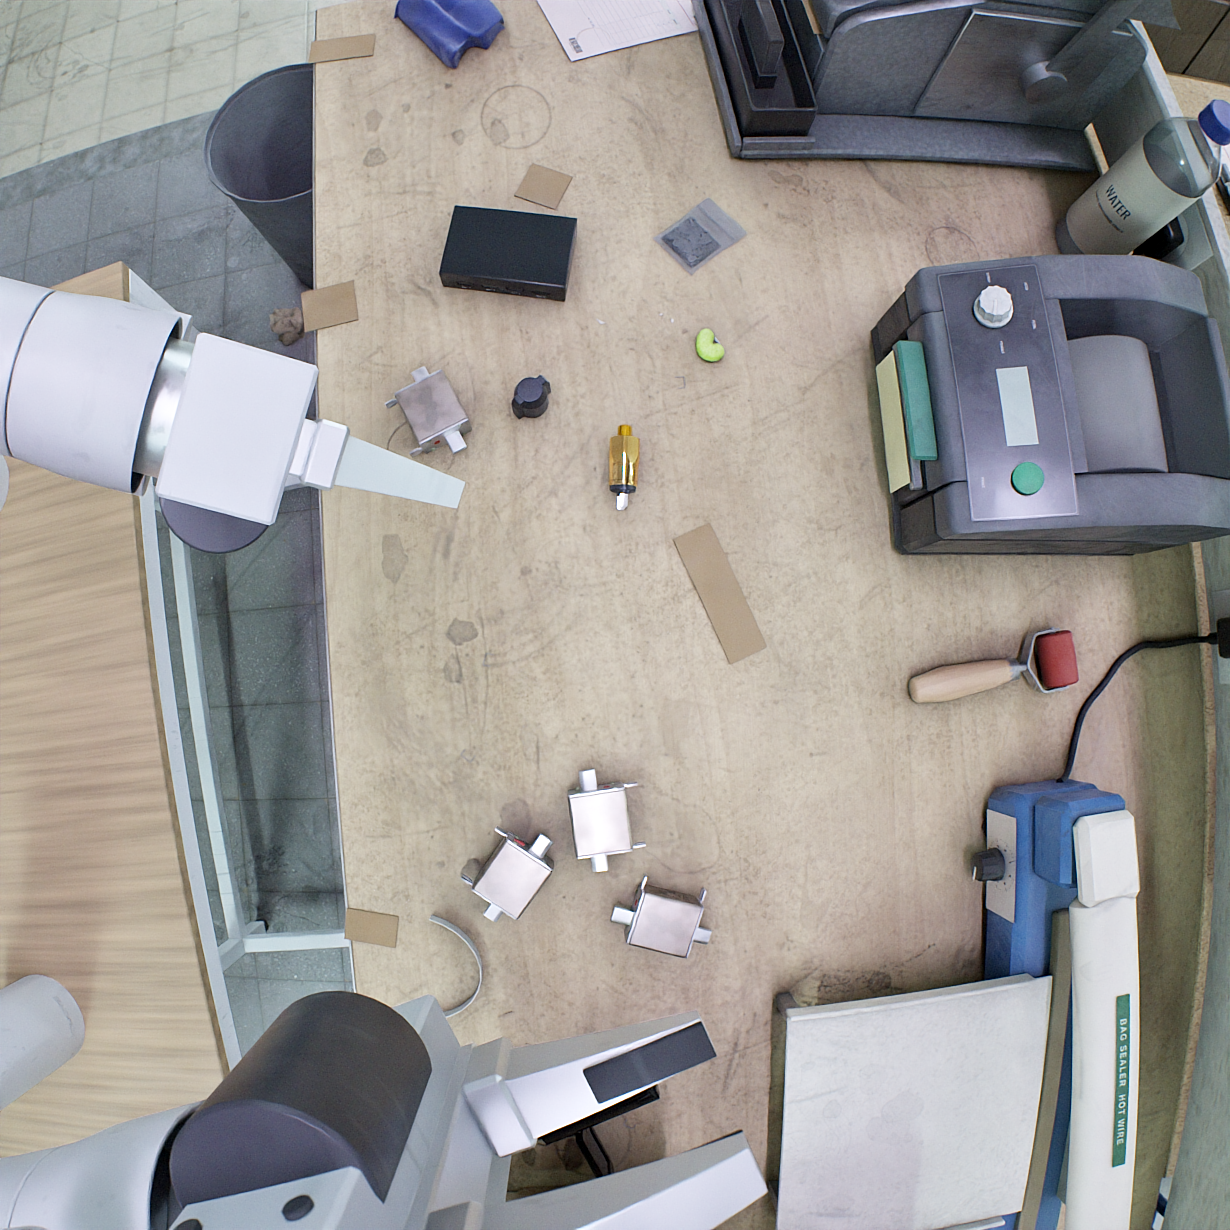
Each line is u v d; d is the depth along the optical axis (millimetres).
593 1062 171
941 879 549
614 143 613
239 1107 128
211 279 1619
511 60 630
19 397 243
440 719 613
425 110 640
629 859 587
